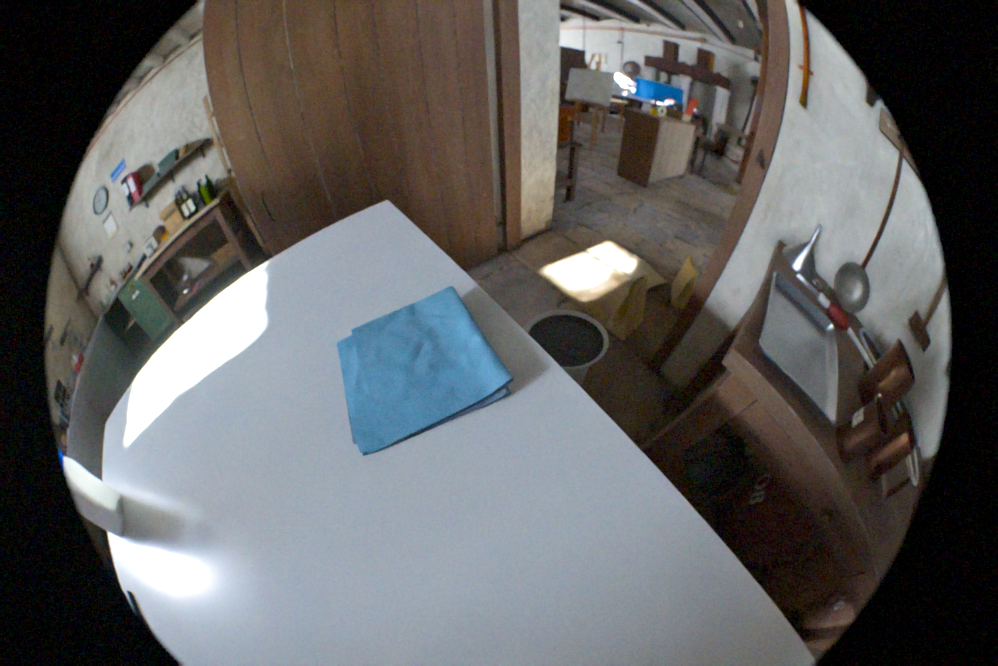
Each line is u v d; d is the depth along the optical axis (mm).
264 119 540
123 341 1039
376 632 141
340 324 361
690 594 145
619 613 150
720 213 2353
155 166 762
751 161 438
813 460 190
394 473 242
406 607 162
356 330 328
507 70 911
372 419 269
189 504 177
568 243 1857
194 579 106
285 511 207
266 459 240
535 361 314
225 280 1998
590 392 1186
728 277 704
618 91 6620
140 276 959
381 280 412
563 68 5360
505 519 216
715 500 647
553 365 309
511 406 282
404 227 508
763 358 260
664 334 1356
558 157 3123
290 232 920
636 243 1871
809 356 259
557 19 782
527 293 1564
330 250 485
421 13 529
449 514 219
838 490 138
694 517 194
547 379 299
